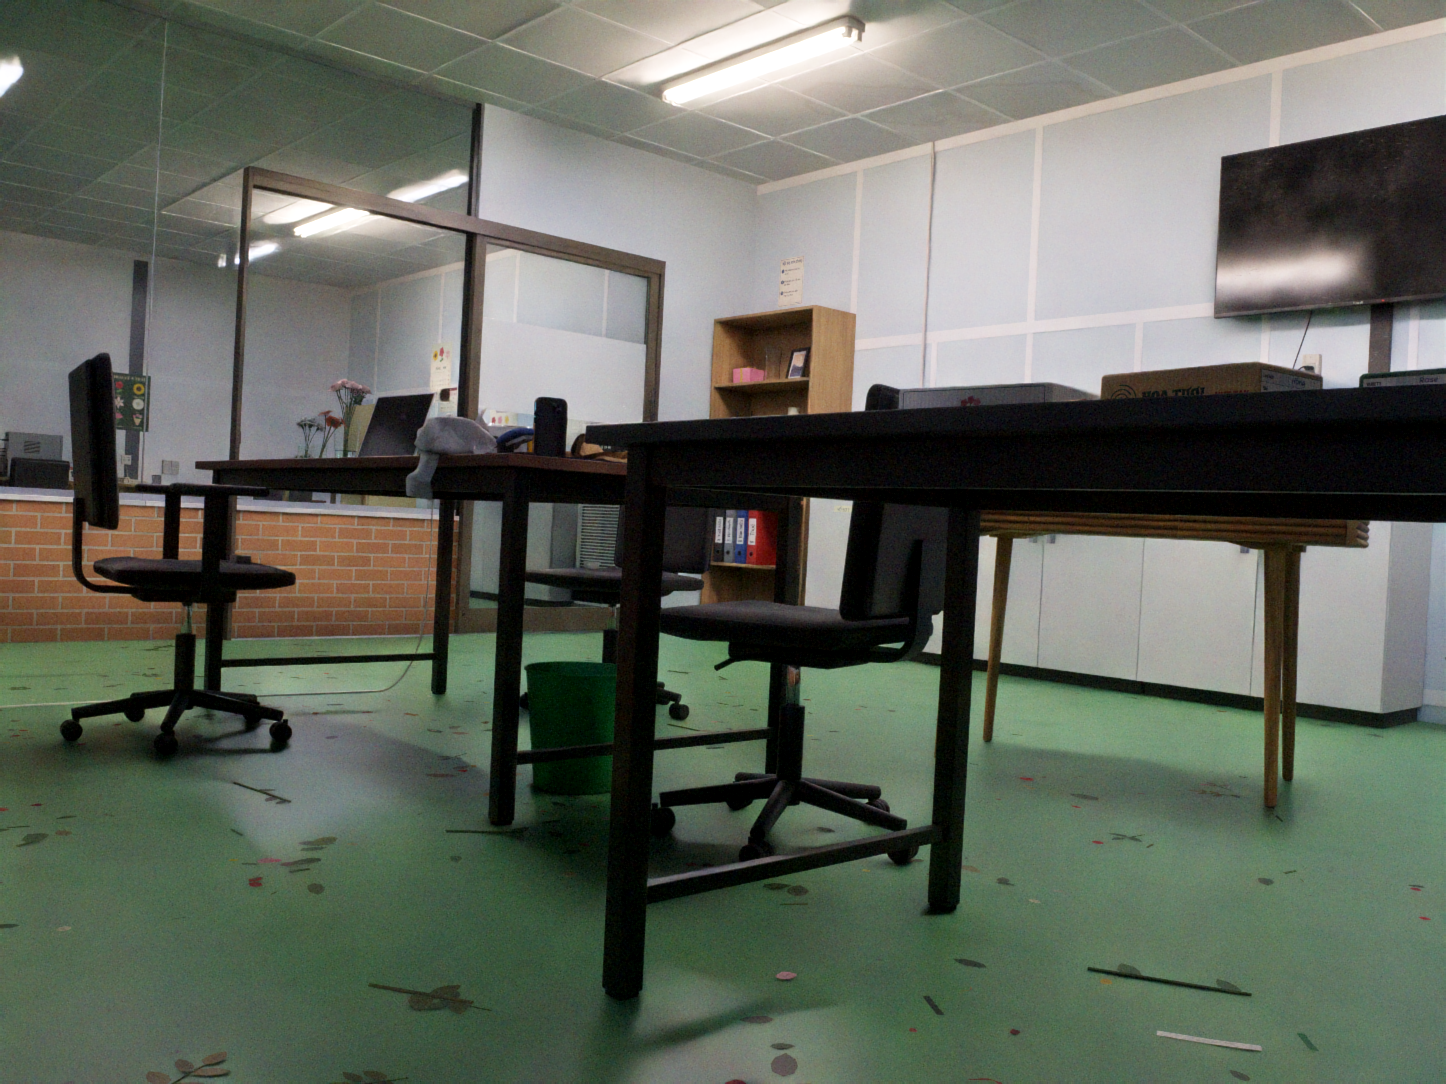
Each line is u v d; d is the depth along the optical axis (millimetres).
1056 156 6128
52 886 1931
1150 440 1066
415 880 2078
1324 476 954
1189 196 5593
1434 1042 1571
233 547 5585
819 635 2211
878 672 5638
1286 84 5266
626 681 1596
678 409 7402
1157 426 1012
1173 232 5648
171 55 5922
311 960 1680
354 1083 1323
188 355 11087
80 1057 1342
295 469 3292
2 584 5024
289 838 2298
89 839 2211
